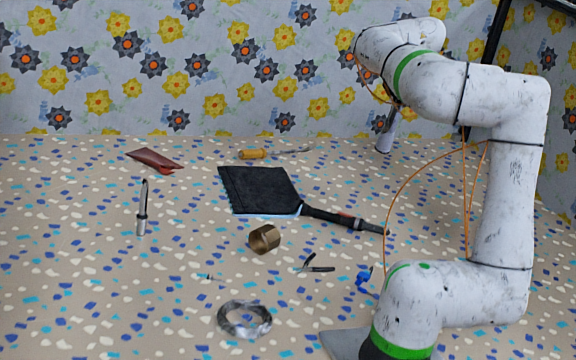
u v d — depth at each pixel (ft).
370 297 6.049
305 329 5.535
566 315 6.316
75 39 7.255
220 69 7.930
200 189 7.157
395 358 5.017
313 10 7.960
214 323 5.414
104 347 4.992
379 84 8.708
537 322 6.147
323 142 8.668
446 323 4.926
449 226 7.370
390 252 6.731
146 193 6.123
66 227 6.182
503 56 8.796
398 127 9.110
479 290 4.897
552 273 6.903
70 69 7.383
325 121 8.706
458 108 4.712
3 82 7.223
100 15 7.223
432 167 8.576
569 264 7.110
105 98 7.654
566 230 7.740
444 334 5.779
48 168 7.006
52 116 7.557
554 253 7.252
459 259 6.834
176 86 7.855
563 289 6.684
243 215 6.844
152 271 5.846
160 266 5.924
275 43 7.999
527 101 4.840
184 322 5.365
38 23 7.063
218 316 5.402
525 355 5.721
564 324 6.190
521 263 4.947
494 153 5.004
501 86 4.761
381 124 9.001
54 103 7.498
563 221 7.917
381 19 8.294
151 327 5.255
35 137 7.519
